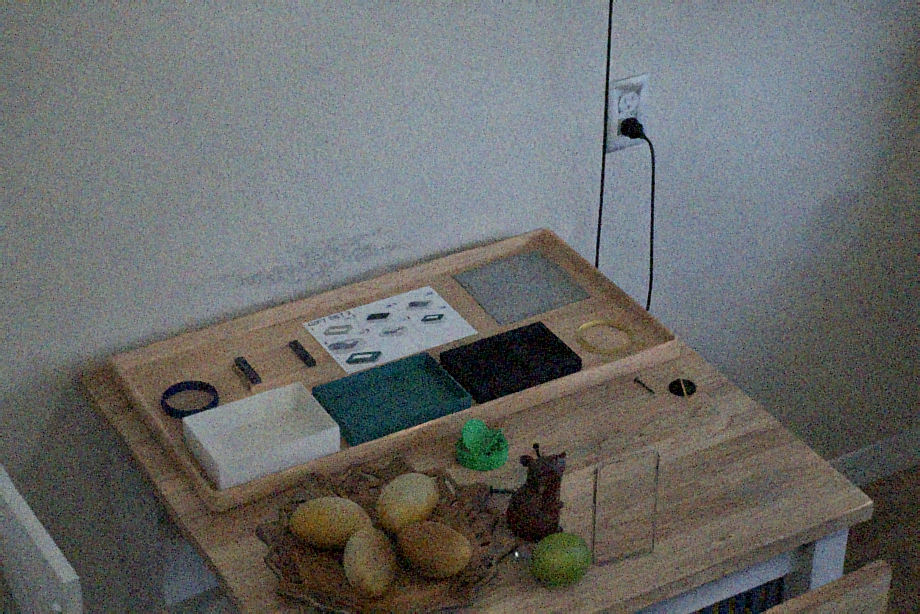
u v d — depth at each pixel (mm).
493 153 2964
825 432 3646
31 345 2724
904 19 3255
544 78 2946
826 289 3466
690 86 3094
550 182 3045
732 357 3429
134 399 2679
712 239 3273
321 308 2883
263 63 2697
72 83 2571
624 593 2385
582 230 3123
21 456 2801
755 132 3208
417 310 2879
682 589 2421
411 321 2856
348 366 2763
